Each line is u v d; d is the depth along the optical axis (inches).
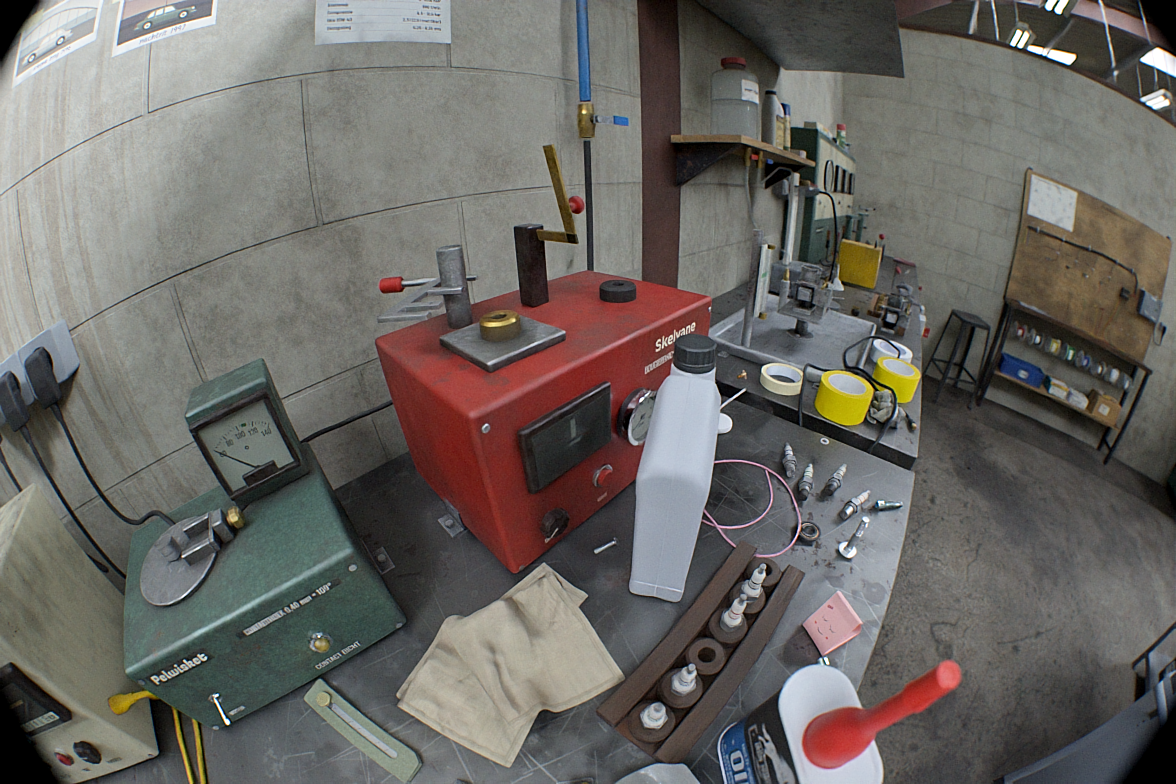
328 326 18.51
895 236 92.40
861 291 56.27
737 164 45.77
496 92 20.44
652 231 37.02
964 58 50.24
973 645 29.98
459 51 17.47
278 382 17.08
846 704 5.70
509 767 8.90
